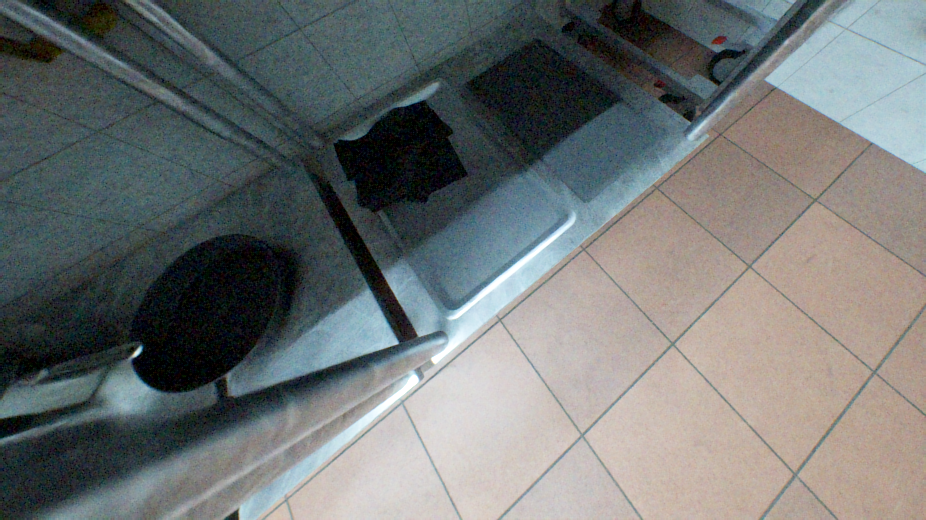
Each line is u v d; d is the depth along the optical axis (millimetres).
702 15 912
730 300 644
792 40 369
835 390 565
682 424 562
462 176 588
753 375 585
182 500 102
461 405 605
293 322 510
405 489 556
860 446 529
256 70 539
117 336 525
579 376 609
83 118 444
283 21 510
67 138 449
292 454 225
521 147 622
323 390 179
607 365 613
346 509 551
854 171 743
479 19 770
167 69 462
